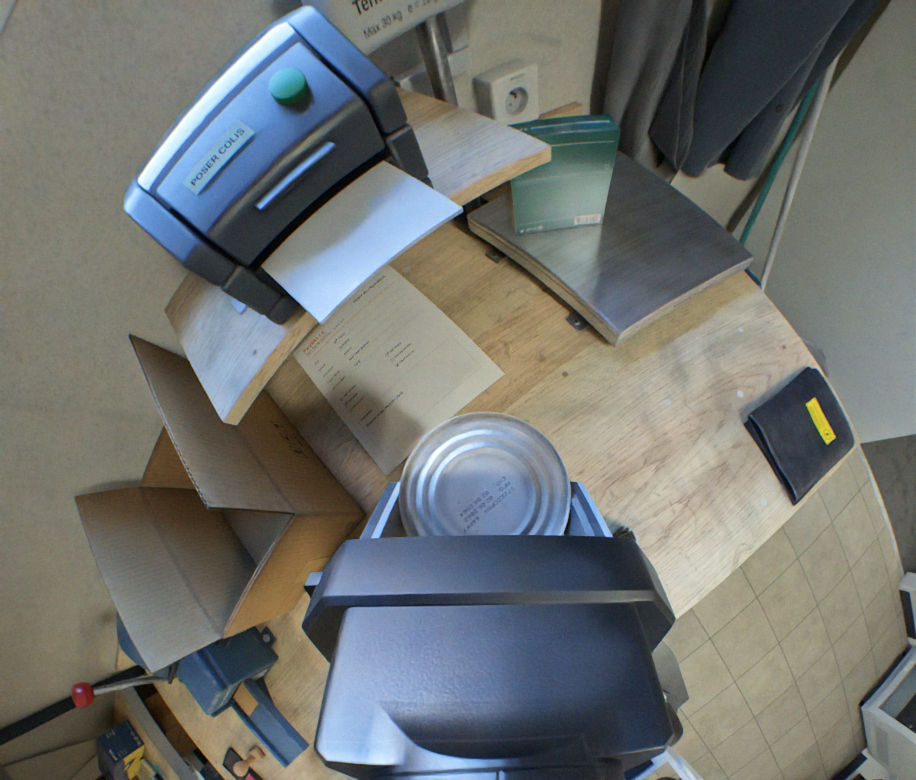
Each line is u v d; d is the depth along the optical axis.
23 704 0.212
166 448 0.289
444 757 0.053
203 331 0.170
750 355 0.320
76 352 0.105
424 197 0.103
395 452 0.398
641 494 0.387
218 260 0.085
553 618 0.080
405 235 0.114
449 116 0.102
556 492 0.140
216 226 0.067
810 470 0.330
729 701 1.370
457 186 0.133
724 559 0.395
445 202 0.106
